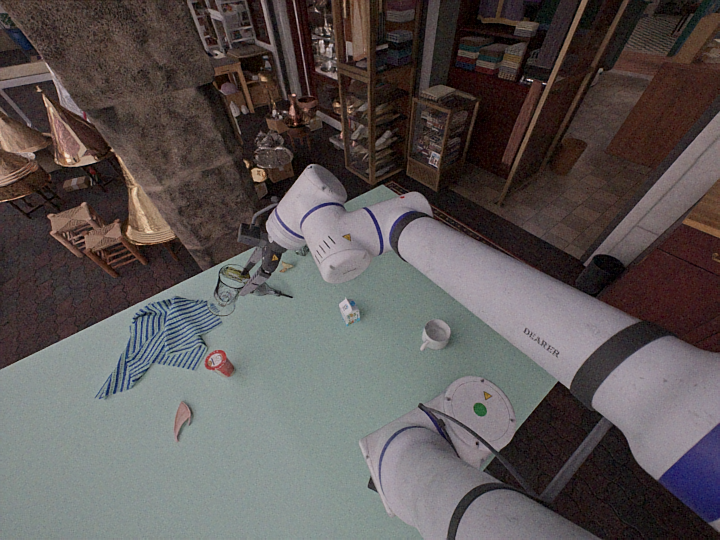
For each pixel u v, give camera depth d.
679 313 1.503
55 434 0.906
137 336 1.104
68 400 0.972
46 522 0.769
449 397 0.650
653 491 1.351
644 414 0.199
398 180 3.122
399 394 0.945
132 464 0.846
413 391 0.950
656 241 1.669
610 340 0.225
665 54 5.596
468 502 0.288
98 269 2.408
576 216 2.630
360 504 0.767
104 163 3.589
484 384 0.666
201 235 1.529
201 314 1.174
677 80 2.656
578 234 2.477
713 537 1.249
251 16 4.276
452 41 2.780
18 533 0.757
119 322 1.167
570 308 0.258
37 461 0.861
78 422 0.926
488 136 2.963
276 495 0.786
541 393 0.933
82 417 0.936
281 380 0.989
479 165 3.216
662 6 7.818
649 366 0.206
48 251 2.573
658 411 0.191
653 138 2.964
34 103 5.068
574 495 1.350
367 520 0.746
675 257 1.393
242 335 1.108
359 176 3.155
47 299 2.219
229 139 1.356
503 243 2.440
